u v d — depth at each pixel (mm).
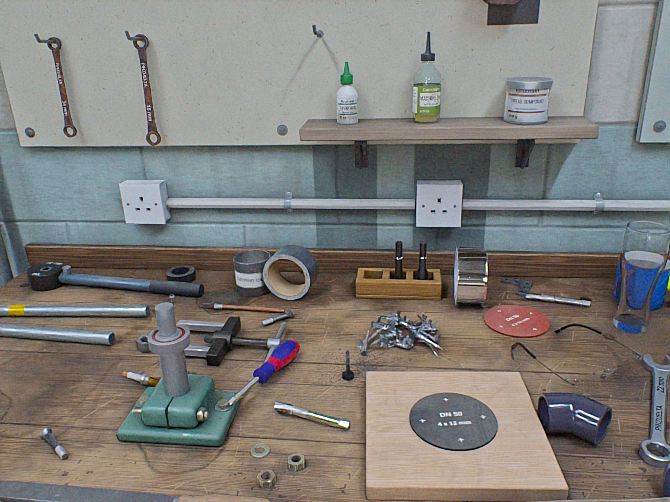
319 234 1197
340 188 1154
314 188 1160
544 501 602
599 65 1010
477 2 977
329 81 1056
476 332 968
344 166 1135
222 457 714
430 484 634
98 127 1143
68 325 1036
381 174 1132
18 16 1078
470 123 994
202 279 1199
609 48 998
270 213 1192
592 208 1087
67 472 699
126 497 642
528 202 1099
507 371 864
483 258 1006
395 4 993
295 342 909
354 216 1173
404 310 1047
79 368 908
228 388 846
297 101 1077
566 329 968
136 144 1148
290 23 1025
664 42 967
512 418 731
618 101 1029
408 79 1038
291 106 1082
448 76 1028
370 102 1062
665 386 802
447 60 1018
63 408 815
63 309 1056
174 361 730
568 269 1141
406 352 919
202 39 1054
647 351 899
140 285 1138
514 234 1147
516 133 960
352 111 1017
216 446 730
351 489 660
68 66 1103
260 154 1146
